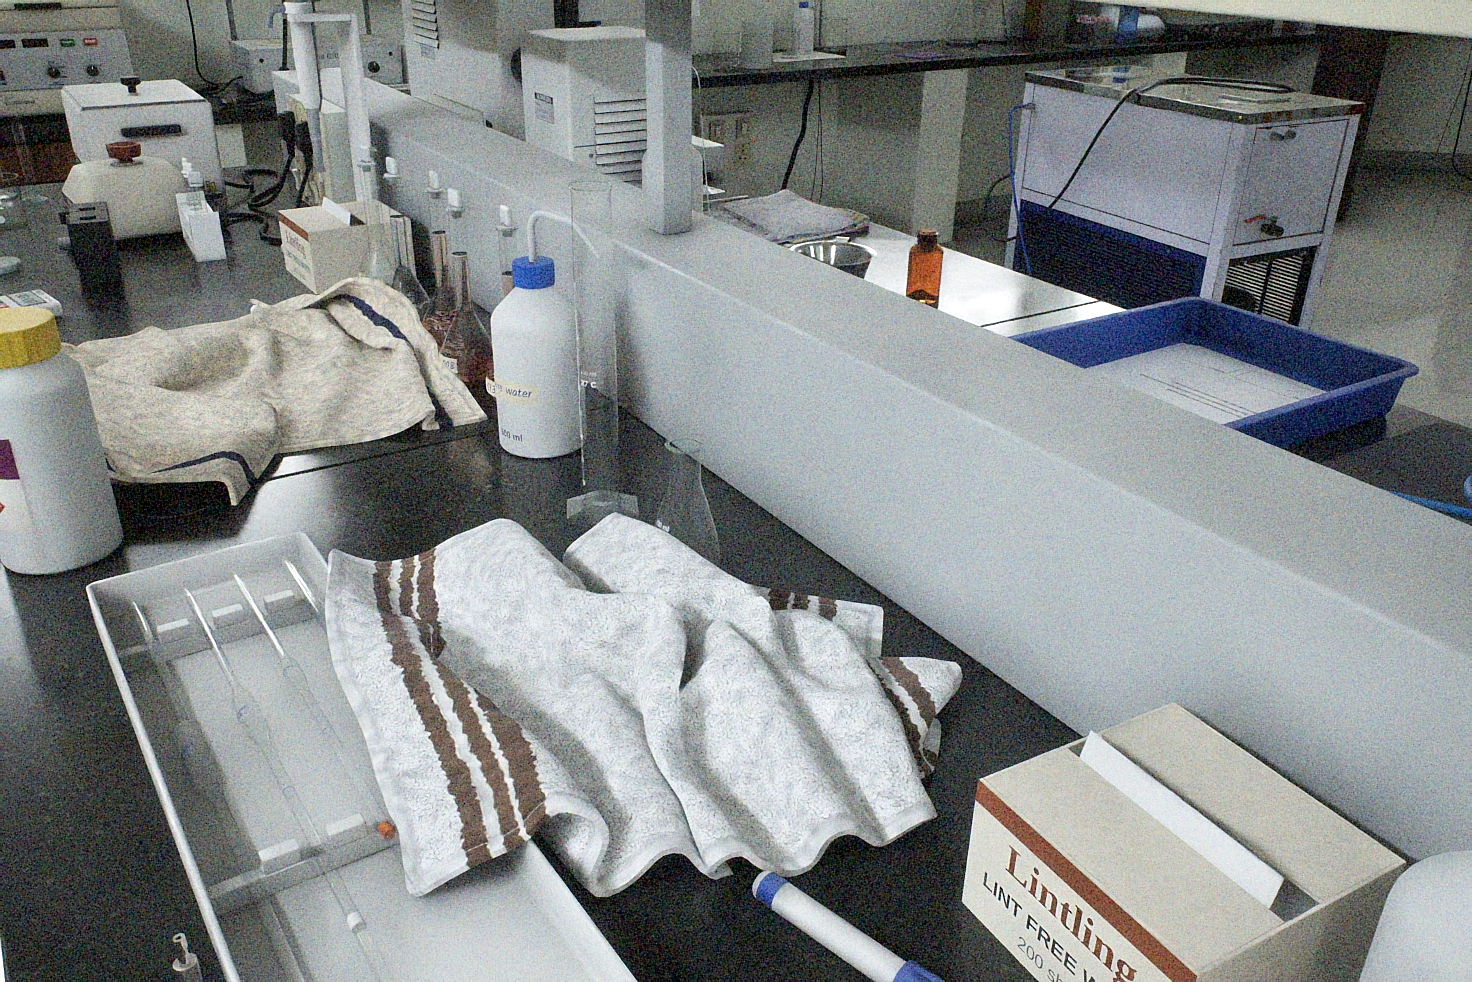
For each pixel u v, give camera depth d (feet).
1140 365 4.047
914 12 15.673
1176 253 10.509
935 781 2.154
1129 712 2.148
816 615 2.432
